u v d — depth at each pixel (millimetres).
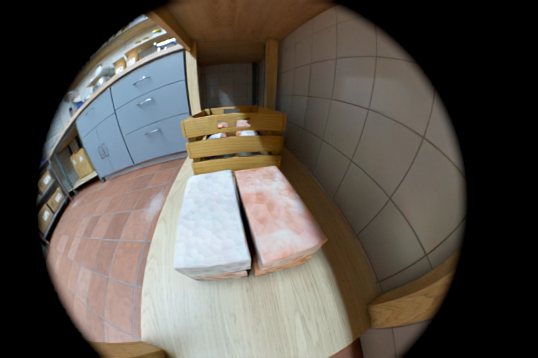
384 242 178
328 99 278
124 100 402
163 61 332
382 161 172
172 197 354
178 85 502
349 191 297
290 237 158
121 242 381
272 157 395
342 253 228
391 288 125
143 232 439
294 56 318
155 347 76
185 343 105
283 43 326
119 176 838
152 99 503
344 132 267
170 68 392
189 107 652
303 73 330
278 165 421
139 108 506
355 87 163
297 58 309
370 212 226
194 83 464
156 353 63
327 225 285
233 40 336
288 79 453
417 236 92
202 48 376
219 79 900
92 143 452
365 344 108
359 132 215
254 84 951
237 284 197
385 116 126
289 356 96
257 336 129
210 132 304
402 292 71
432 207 61
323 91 281
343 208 329
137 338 130
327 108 299
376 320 89
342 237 257
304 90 375
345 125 254
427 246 63
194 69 399
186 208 191
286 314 155
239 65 812
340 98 230
